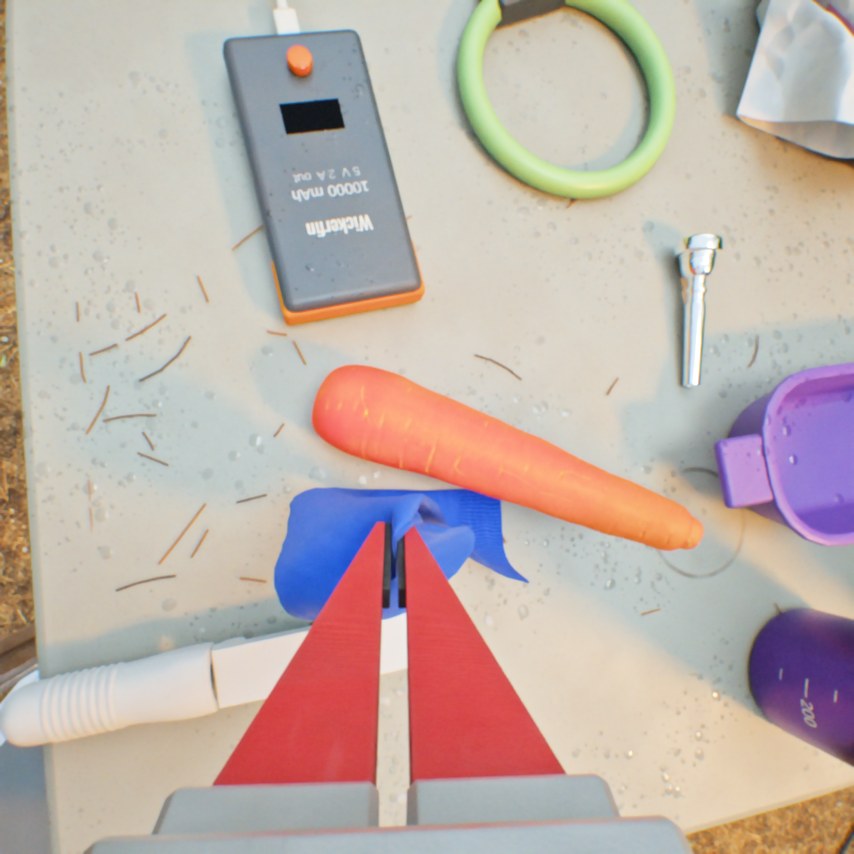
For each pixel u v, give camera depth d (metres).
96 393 0.255
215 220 0.273
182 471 0.260
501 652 0.283
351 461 0.276
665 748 0.296
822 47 0.302
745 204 0.337
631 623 0.298
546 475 0.235
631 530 0.235
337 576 0.165
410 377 0.286
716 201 0.333
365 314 0.284
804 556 0.324
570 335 0.306
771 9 0.312
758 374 0.328
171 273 0.266
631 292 0.316
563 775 0.078
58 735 0.220
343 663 0.102
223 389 0.267
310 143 0.261
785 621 0.303
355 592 0.125
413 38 0.303
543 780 0.076
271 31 0.287
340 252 0.259
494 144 0.293
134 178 0.267
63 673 0.243
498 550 0.280
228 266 0.272
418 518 0.162
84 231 0.260
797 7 0.305
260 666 0.238
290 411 0.272
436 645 0.108
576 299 0.308
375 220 0.264
